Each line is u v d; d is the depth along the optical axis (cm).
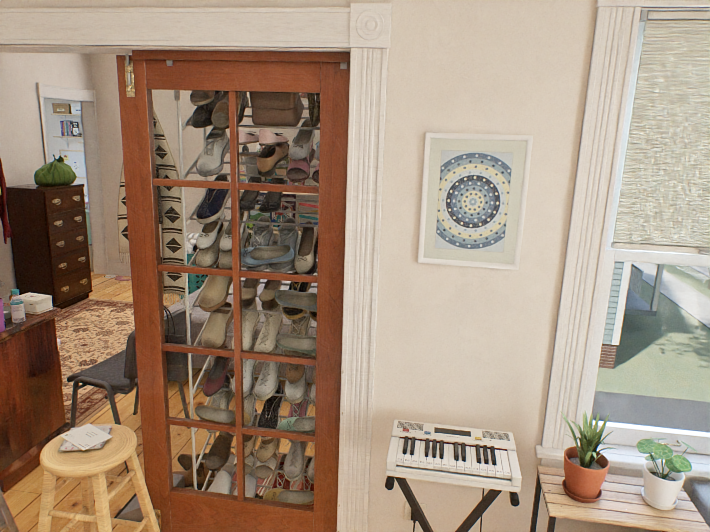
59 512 199.5
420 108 178.6
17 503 264.0
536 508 195.9
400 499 213.9
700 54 163.4
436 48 173.6
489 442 181.7
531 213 180.6
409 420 205.3
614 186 172.5
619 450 197.1
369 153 182.8
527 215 181.0
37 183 517.8
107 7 187.7
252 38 180.4
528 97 172.6
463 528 186.5
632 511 171.0
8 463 275.1
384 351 200.5
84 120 629.0
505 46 170.2
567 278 181.5
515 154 176.2
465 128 177.8
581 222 177.2
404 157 183.1
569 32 166.4
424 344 197.4
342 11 173.6
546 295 186.1
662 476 172.7
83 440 204.5
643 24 171.9
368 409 204.6
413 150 182.1
